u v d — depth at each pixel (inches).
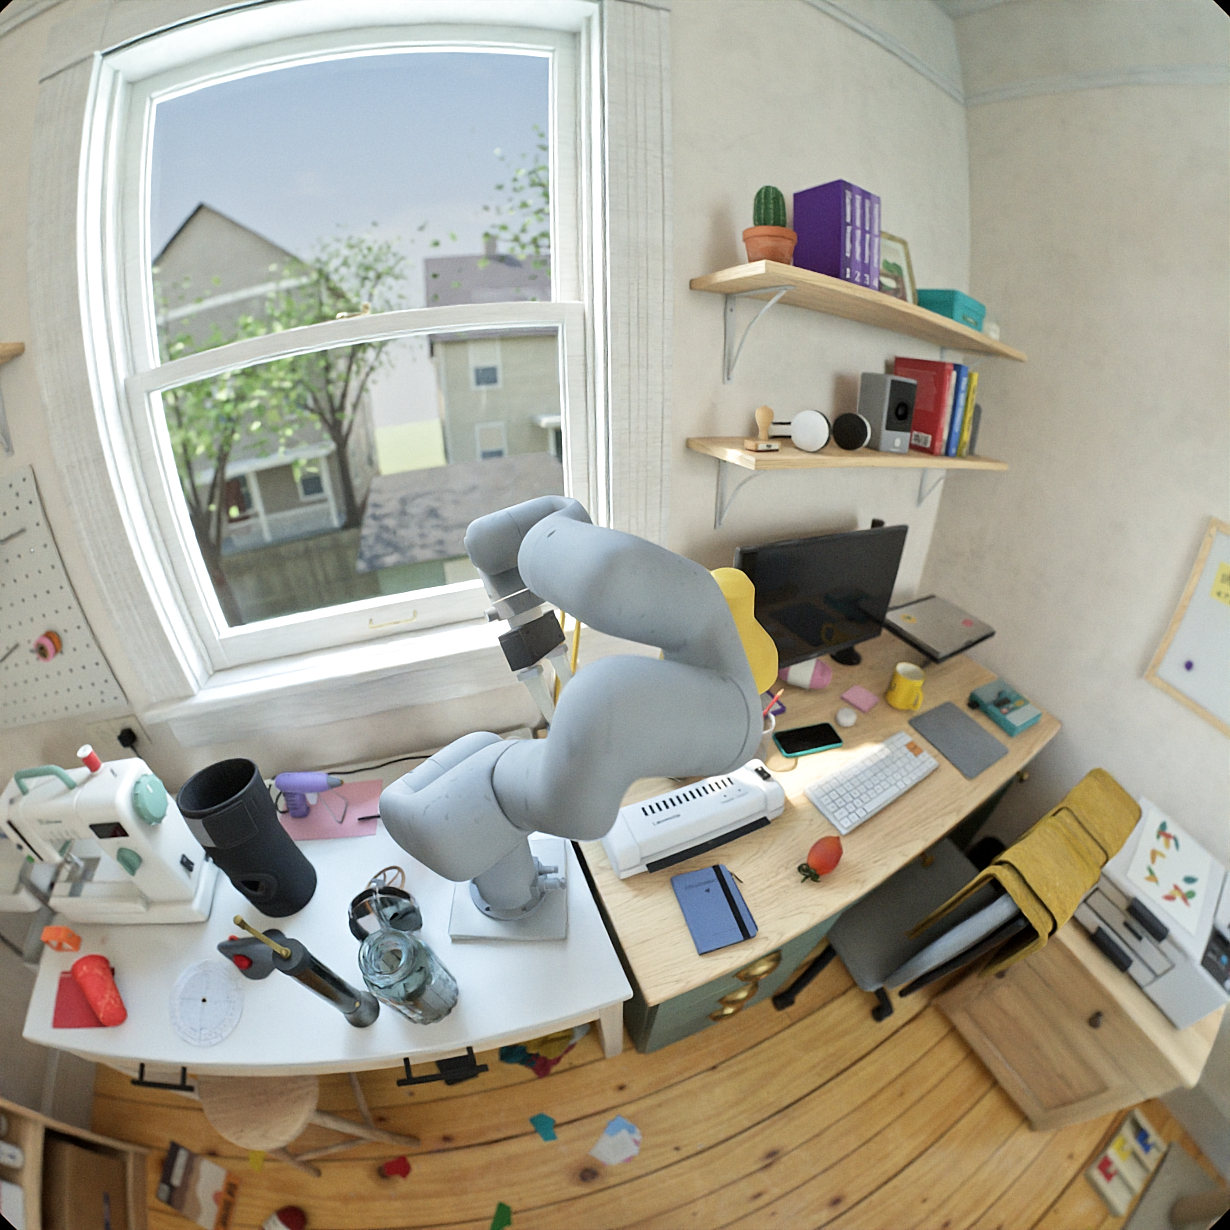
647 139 21.08
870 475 42.13
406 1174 21.82
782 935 22.99
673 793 30.42
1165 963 13.18
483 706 37.95
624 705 10.37
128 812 16.35
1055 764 36.90
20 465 14.80
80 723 23.41
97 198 10.69
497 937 22.50
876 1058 31.36
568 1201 21.49
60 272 11.00
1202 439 18.06
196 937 18.80
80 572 19.94
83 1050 8.91
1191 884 15.46
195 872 20.68
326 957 20.18
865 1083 29.20
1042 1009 21.51
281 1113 16.57
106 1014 10.88
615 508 33.19
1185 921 13.50
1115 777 29.62
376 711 33.60
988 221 29.68
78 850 18.45
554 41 18.19
